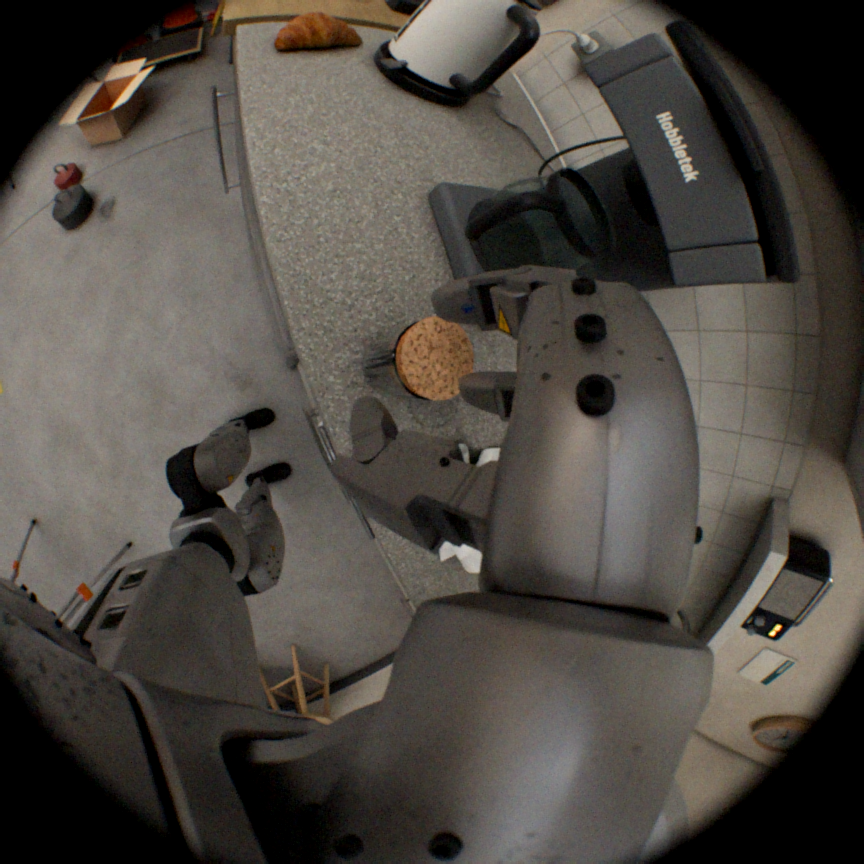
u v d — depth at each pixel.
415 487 0.067
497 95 0.269
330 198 0.213
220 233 0.751
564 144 0.344
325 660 1.267
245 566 0.361
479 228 0.200
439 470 0.069
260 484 0.842
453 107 0.246
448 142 0.258
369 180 0.227
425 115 0.232
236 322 0.874
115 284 0.556
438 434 0.321
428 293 0.286
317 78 0.150
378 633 1.423
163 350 0.738
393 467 0.075
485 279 0.106
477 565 0.329
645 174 0.089
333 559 1.222
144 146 0.387
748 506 0.314
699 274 0.097
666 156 0.071
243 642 0.200
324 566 1.203
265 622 1.071
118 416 0.665
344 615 1.292
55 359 0.441
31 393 0.373
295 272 0.216
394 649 1.509
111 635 0.076
